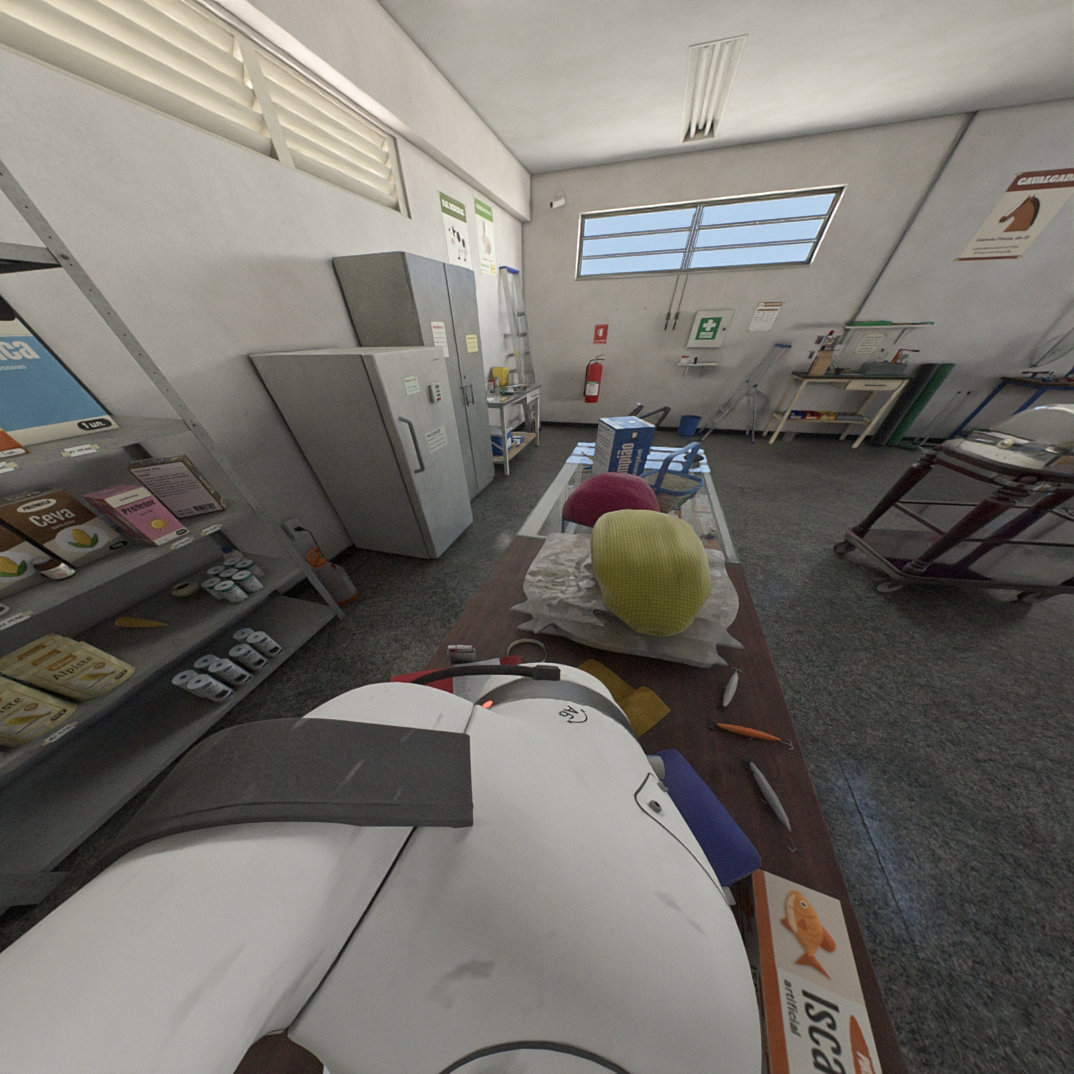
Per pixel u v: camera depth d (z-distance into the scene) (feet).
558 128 8.297
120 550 3.170
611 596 1.634
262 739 0.225
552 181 10.758
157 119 3.451
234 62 3.976
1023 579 5.355
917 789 3.500
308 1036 0.183
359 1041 0.175
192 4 3.547
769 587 6.201
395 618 5.754
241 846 0.173
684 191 10.175
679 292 11.845
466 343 7.398
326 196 5.223
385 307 5.782
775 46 5.992
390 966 0.182
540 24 5.427
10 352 2.424
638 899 0.204
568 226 11.403
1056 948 2.604
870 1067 0.793
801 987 0.890
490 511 9.028
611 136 8.713
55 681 2.812
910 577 5.506
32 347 2.505
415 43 5.722
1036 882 2.909
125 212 3.389
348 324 6.096
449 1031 0.167
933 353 11.229
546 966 0.176
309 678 4.794
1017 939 2.646
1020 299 9.927
